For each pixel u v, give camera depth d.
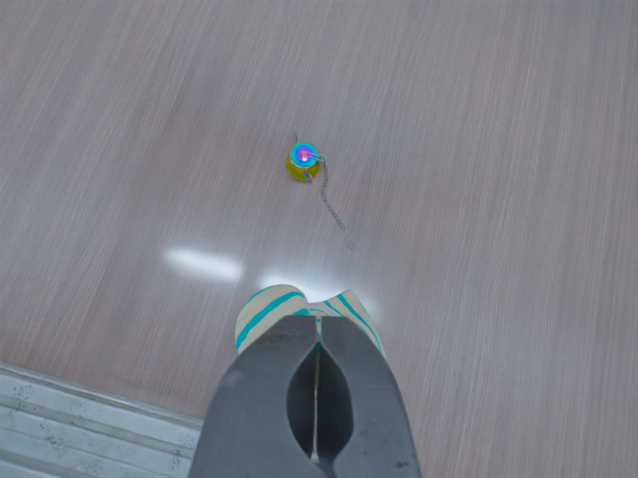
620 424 0.405
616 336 0.424
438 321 0.415
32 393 0.337
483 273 0.429
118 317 0.394
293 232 0.425
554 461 0.393
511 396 0.403
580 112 0.481
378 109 0.463
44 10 0.461
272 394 0.125
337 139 0.452
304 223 0.428
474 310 0.420
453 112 0.469
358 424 0.116
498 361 0.410
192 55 0.462
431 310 0.417
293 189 0.435
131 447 0.333
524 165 0.461
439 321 0.415
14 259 0.399
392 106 0.466
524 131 0.471
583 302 0.430
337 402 0.146
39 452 0.328
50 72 0.445
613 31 0.511
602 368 0.416
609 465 0.395
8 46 0.448
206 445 0.109
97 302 0.395
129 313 0.395
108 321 0.392
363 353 0.147
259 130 0.447
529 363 0.412
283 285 0.239
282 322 0.168
